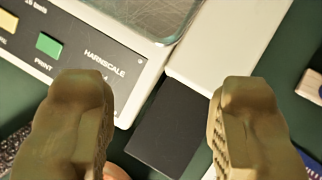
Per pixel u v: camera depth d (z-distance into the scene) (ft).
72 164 0.297
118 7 1.268
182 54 1.330
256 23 1.325
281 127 0.357
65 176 0.291
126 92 1.387
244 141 0.327
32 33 1.403
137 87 1.371
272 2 1.326
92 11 1.314
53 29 1.371
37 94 1.593
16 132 1.535
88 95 0.357
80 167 0.298
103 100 0.373
